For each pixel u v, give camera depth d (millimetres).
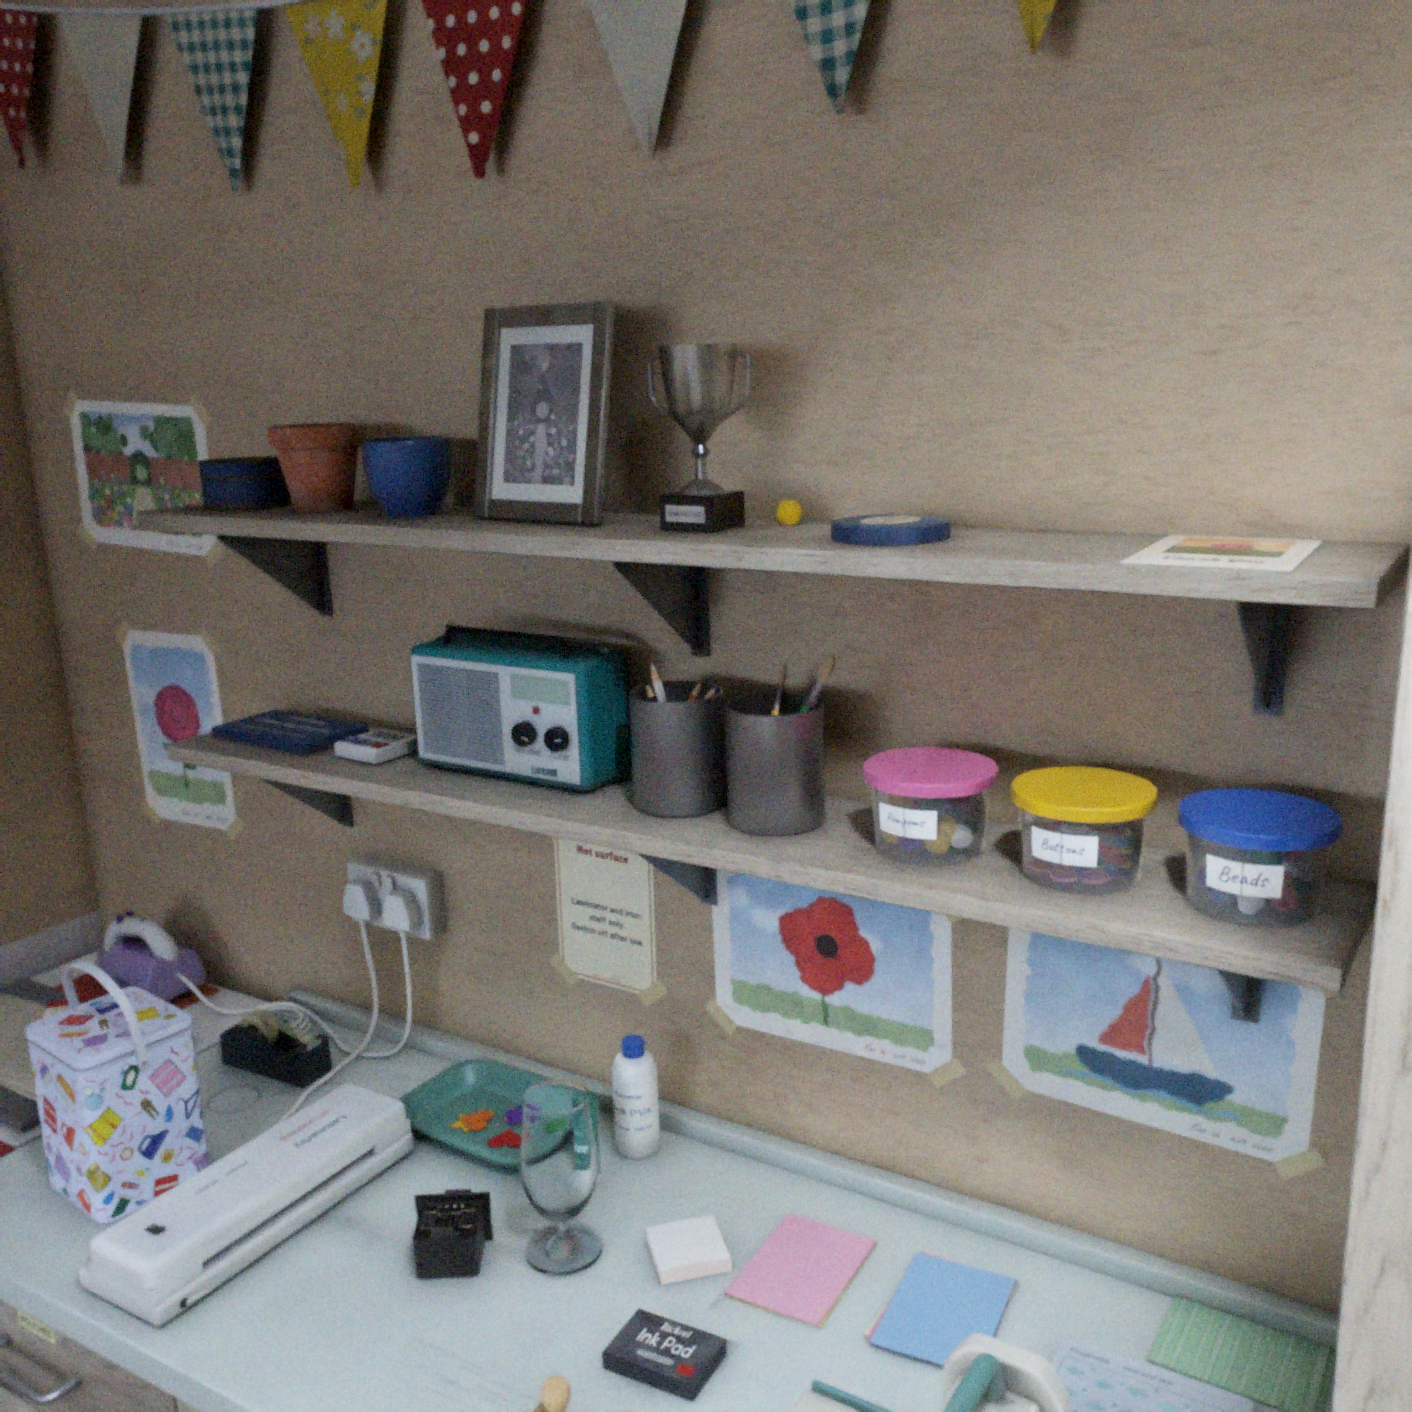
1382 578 994
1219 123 1145
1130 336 1220
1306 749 1220
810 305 1376
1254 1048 1306
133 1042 1538
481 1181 1603
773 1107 1634
